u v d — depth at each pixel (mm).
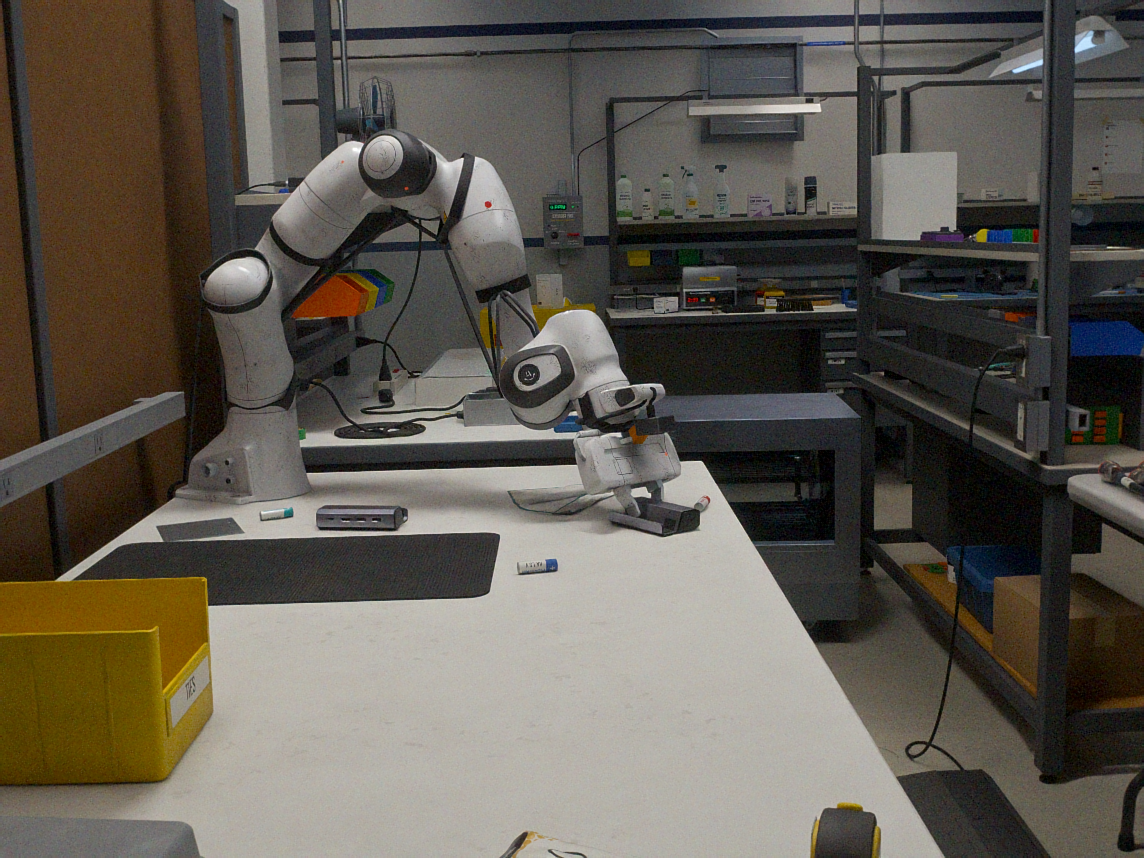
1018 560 3632
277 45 2978
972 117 6489
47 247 1742
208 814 904
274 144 2920
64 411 1786
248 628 1339
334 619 1363
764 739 1010
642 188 6530
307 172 6500
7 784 959
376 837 863
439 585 1473
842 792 910
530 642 1268
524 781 946
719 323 5938
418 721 1069
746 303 6628
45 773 956
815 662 1184
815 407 3844
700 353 6667
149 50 2205
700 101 6091
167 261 2278
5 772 956
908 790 2772
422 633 1307
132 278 2088
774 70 6431
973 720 3172
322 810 906
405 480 2127
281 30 6386
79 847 785
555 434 2315
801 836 846
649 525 1700
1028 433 2662
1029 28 6421
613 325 5890
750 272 6603
